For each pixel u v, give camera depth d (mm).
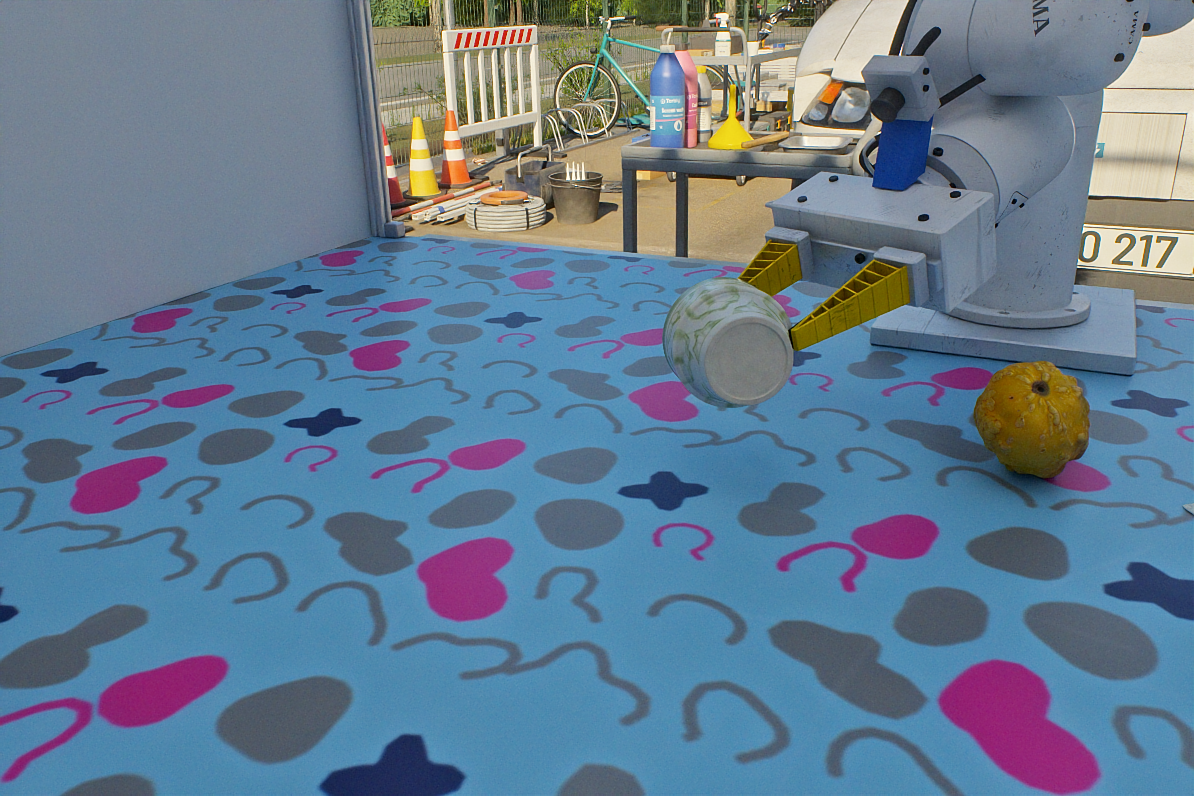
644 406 703
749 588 483
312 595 486
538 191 5802
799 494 573
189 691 419
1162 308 891
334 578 500
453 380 761
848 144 2492
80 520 564
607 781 365
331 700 412
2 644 454
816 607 466
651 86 2369
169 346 855
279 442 659
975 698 404
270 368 796
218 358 822
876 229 566
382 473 612
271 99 1067
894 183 590
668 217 5643
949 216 546
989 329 793
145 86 925
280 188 1098
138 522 560
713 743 383
